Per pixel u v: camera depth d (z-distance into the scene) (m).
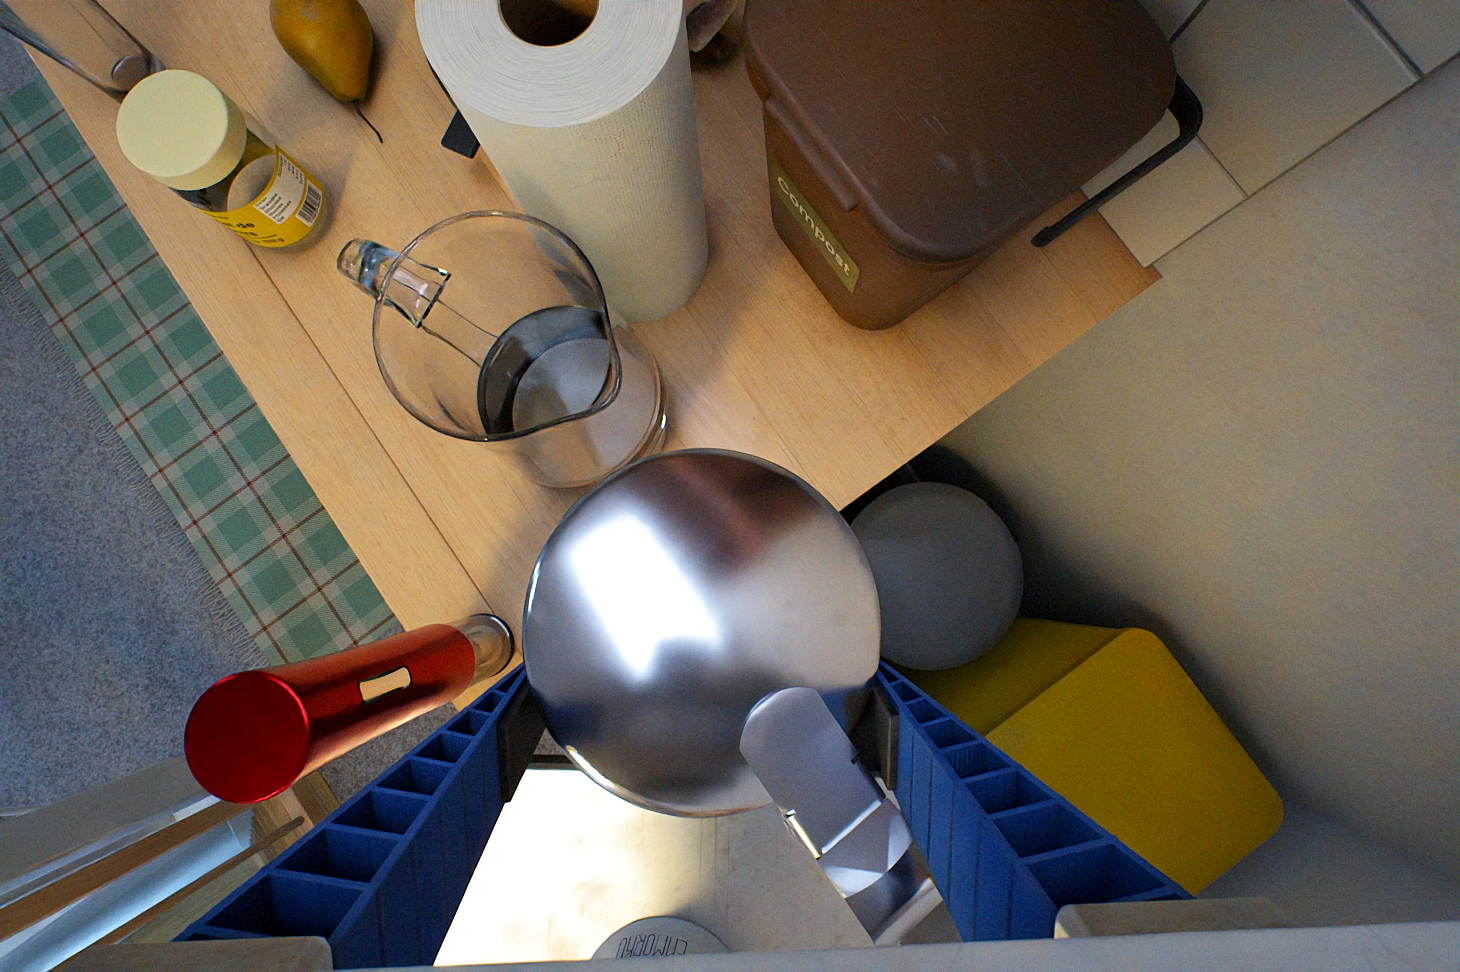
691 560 0.140
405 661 0.325
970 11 0.315
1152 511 0.686
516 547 0.477
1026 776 0.106
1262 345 0.452
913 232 0.306
